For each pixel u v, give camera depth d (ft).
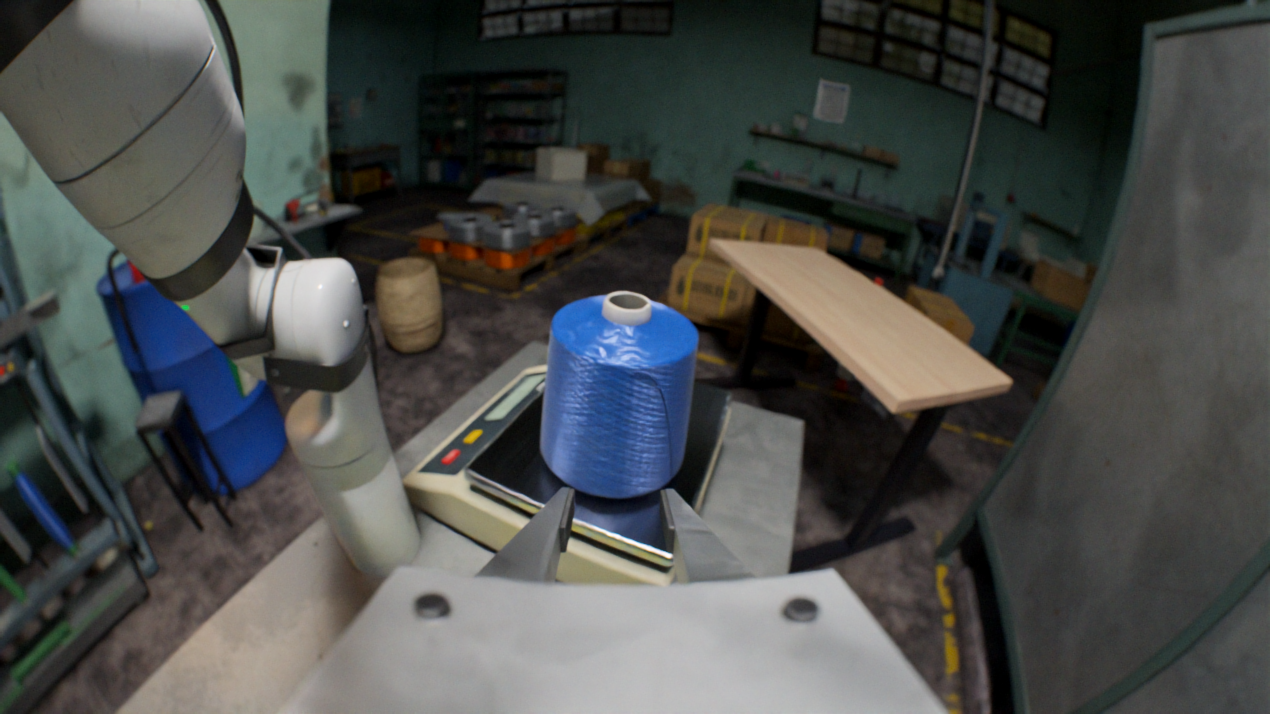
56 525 1.386
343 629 1.026
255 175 4.628
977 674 2.558
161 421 2.585
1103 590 1.509
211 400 3.418
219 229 0.465
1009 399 7.788
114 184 0.241
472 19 17.912
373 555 1.179
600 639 0.172
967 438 6.427
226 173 0.408
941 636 3.240
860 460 5.857
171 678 0.592
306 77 4.782
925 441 3.510
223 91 0.350
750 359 7.060
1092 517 1.934
